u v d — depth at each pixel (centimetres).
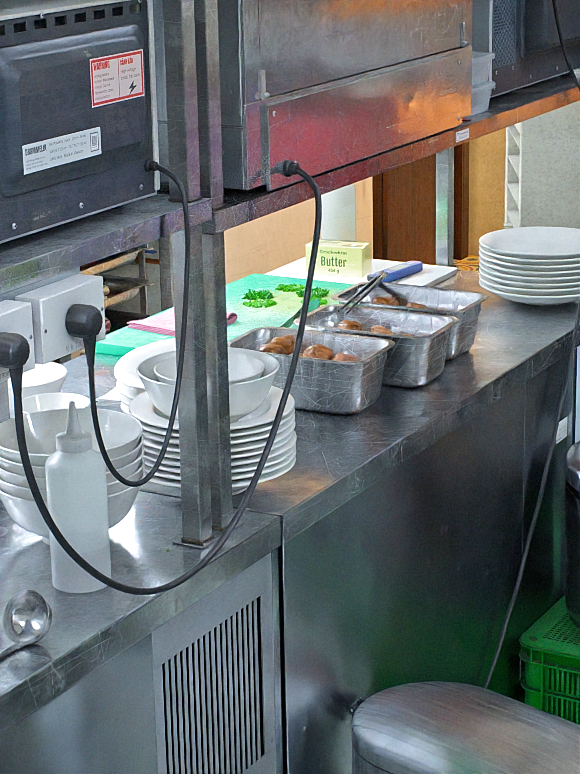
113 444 256.1
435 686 285.6
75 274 215.2
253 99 246.0
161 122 251.9
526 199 419.2
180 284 240.0
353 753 276.9
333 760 285.5
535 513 343.4
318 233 253.0
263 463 247.7
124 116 223.9
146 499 267.3
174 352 274.6
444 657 318.8
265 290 372.7
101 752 227.7
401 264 392.7
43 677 214.2
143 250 513.0
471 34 304.0
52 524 206.7
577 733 270.7
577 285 362.6
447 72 296.1
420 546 304.1
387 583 294.6
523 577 347.3
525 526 344.9
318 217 252.9
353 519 281.0
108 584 218.5
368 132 274.7
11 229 210.4
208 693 249.0
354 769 276.9
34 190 213.2
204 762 250.5
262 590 258.6
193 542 249.8
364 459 282.2
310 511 267.4
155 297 538.8
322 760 282.1
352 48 268.6
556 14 330.4
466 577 322.9
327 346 314.4
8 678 211.7
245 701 258.7
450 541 314.7
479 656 332.9
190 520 249.3
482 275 375.2
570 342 352.3
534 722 273.1
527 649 348.2
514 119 322.7
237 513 243.8
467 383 319.4
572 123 414.1
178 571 241.1
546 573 357.9
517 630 348.1
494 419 325.0
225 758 273.3
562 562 367.8
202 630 245.5
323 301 365.7
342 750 287.8
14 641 220.3
